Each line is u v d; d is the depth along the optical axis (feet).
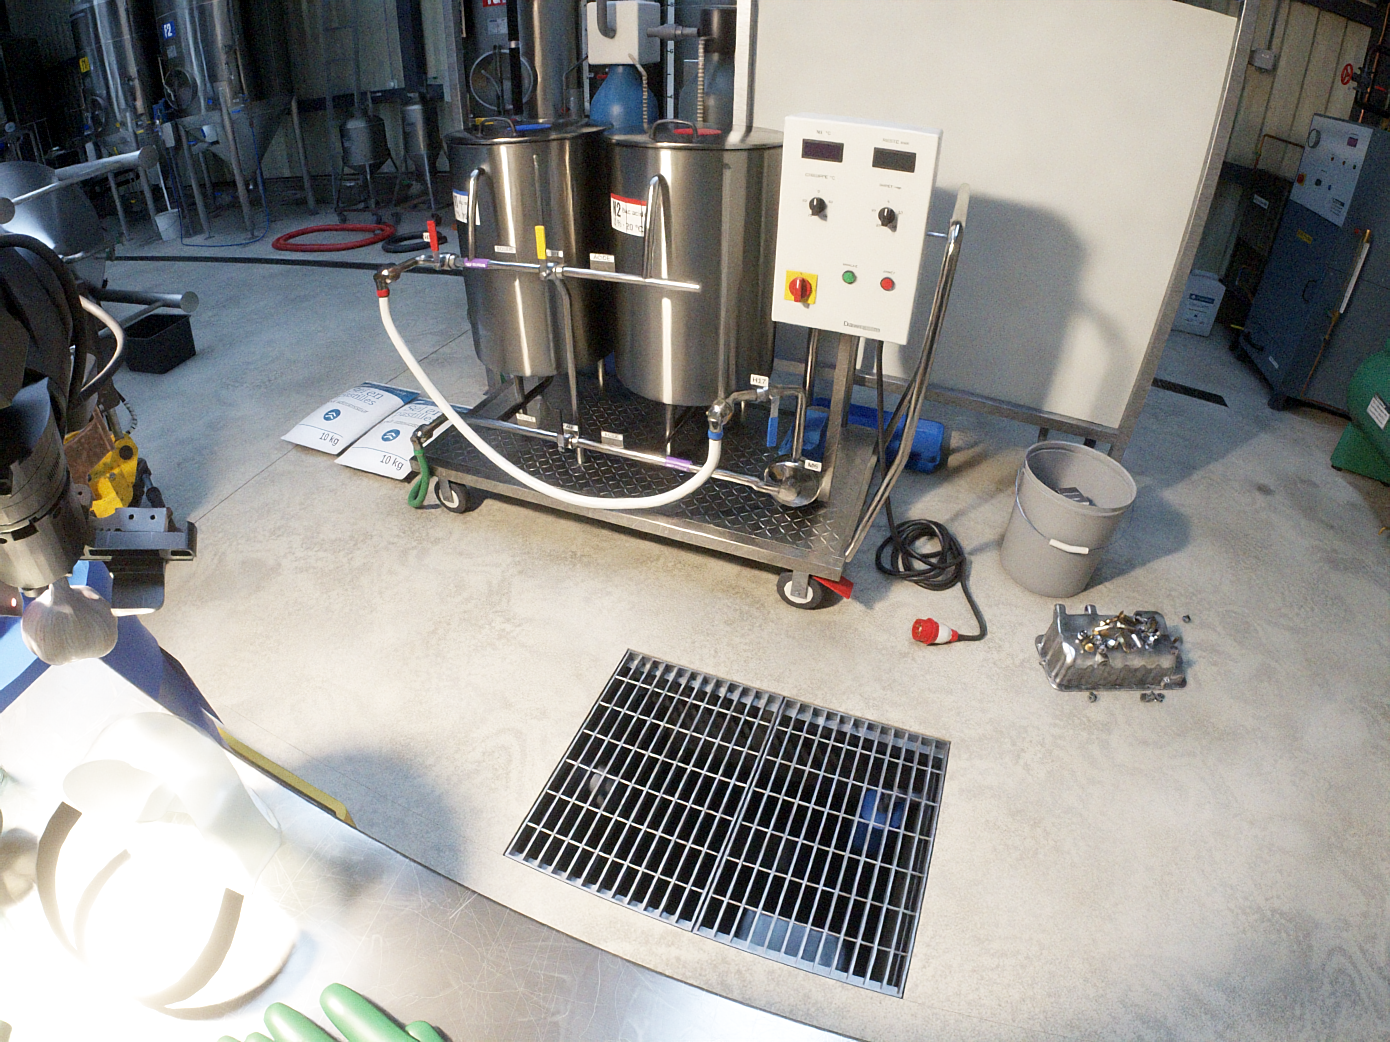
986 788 4.534
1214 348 11.651
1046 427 6.450
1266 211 10.310
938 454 7.644
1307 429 9.228
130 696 1.437
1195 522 7.072
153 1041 0.844
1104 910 3.759
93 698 1.415
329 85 16.312
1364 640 5.552
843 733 5.085
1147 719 4.953
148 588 0.996
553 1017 1.001
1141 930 3.622
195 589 5.803
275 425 8.240
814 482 5.605
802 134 3.981
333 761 4.519
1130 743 4.781
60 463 0.733
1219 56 4.044
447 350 9.969
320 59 16.768
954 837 4.245
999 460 7.905
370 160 15.825
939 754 4.896
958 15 4.667
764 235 5.127
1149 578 6.300
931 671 5.389
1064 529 5.562
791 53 5.323
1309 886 3.673
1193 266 12.940
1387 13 7.647
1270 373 9.782
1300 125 10.233
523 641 5.540
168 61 13.178
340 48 16.487
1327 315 8.434
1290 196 9.334
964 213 4.055
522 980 1.048
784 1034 0.992
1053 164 5.120
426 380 5.576
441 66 16.087
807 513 5.892
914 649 5.574
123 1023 0.853
